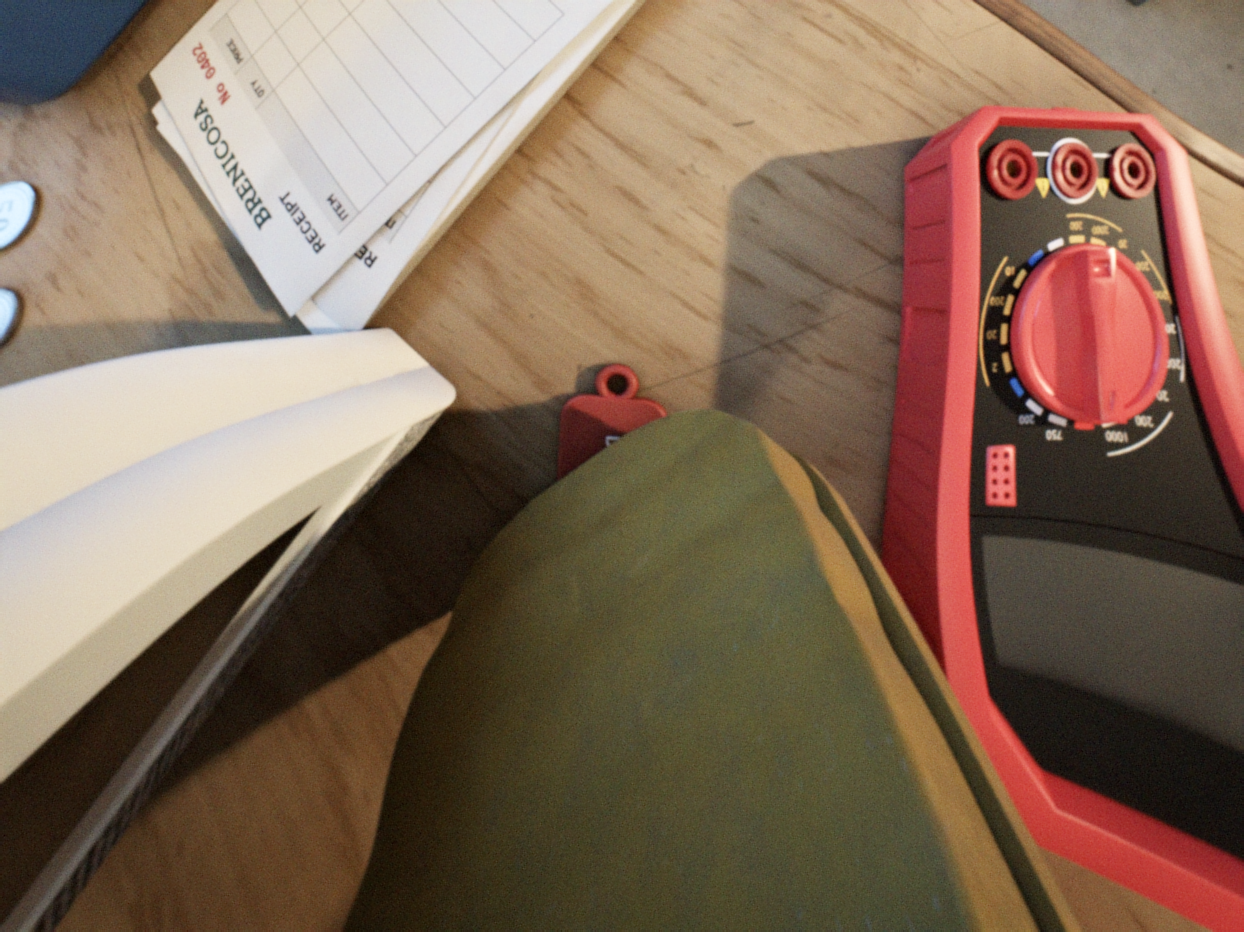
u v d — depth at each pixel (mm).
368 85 161
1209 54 1071
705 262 150
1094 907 103
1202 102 1034
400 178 151
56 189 162
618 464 115
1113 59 1080
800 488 85
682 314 145
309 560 101
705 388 138
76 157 165
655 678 62
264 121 158
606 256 151
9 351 144
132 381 59
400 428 98
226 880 108
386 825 77
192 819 111
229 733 114
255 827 110
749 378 139
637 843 53
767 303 145
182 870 109
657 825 53
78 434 51
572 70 161
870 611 61
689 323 144
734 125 161
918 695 53
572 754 62
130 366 61
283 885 107
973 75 163
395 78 161
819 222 152
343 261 143
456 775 72
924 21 169
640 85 166
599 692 65
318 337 108
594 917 52
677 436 111
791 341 141
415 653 116
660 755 57
